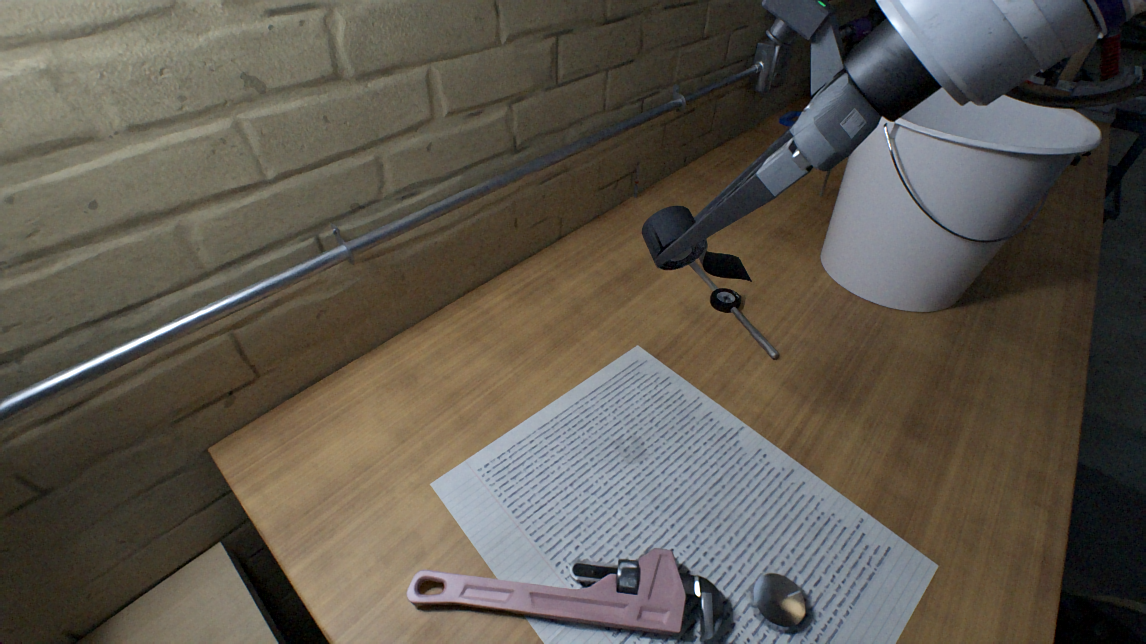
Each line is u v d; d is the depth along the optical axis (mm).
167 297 445
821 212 934
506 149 678
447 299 724
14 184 337
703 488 503
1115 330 2011
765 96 1260
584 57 709
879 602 421
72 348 407
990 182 558
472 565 445
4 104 317
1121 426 1642
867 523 475
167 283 440
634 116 842
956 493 498
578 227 894
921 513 483
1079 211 949
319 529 469
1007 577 436
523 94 656
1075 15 201
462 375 619
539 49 641
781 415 574
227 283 480
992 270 795
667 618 395
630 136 887
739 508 487
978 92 235
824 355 648
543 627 407
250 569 670
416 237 630
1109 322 2050
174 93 383
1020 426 561
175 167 406
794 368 630
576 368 629
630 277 775
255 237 481
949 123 734
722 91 1072
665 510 486
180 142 401
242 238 472
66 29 323
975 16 213
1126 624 940
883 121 593
